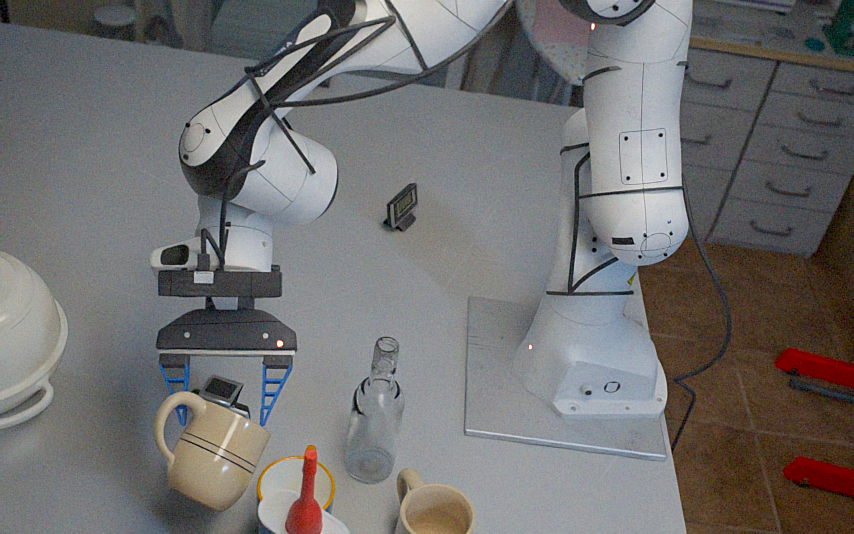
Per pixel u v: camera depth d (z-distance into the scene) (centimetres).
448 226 167.9
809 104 295.9
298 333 142.7
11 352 119.3
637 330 137.7
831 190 314.0
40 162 166.5
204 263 101.2
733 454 258.6
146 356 135.1
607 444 132.3
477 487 125.2
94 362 133.0
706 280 316.1
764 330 300.3
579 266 125.3
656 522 124.7
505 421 133.1
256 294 100.4
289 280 151.5
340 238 161.3
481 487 125.3
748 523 241.4
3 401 120.5
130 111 182.5
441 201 173.4
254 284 100.4
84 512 114.7
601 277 124.9
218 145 97.0
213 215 108.5
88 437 123.1
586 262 125.1
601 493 127.2
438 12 94.7
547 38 242.7
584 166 119.7
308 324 144.4
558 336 132.0
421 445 129.4
